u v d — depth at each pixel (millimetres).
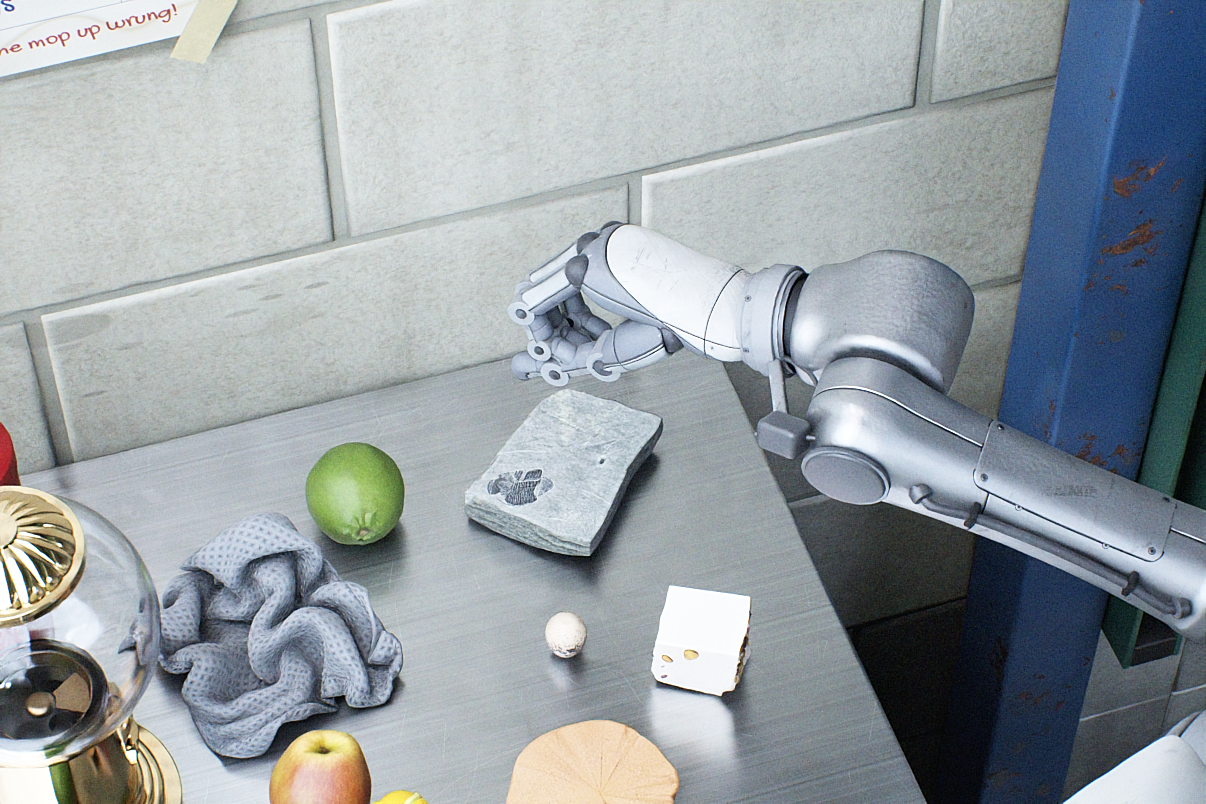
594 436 1858
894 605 2347
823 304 1591
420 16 1687
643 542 1838
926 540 2289
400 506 1813
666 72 1789
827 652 1783
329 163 1761
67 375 1824
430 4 1683
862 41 1825
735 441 1893
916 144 1918
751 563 1828
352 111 1728
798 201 1923
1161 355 1946
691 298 1619
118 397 1855
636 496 1862
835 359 1577
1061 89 1809
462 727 1746
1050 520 1545
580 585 1816
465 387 1922
